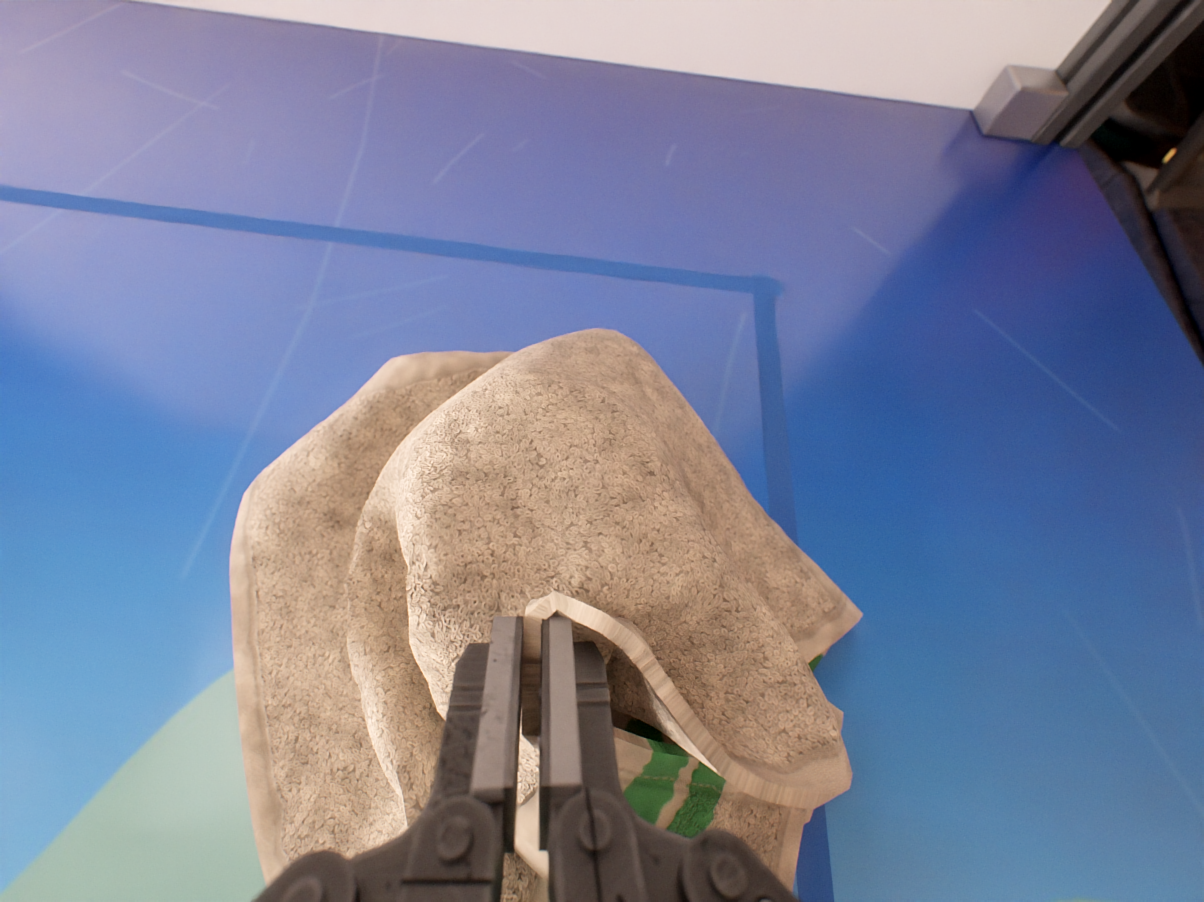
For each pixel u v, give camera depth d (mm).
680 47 392
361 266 288
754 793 106
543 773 77
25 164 310
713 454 202
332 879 63
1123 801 188
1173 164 770
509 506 128
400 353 261
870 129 387
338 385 250
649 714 124
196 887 160
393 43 401
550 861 71
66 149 318
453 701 91
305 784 171
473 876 64
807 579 199
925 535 232
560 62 403
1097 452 260
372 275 285
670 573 128
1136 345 298
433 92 373
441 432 140
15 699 181
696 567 129
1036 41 364
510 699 88
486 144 348
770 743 125
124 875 160
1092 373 285
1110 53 335
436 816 70
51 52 366
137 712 181
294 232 297
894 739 192
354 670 156
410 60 391
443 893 63
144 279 274
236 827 168
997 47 370
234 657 187
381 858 69
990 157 379
